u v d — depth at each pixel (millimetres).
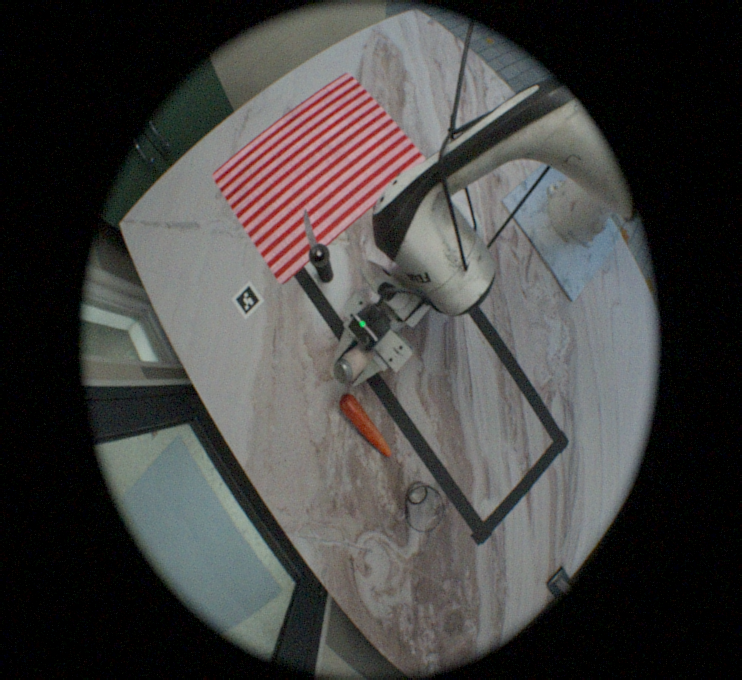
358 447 587
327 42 1358
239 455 578
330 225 636
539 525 576
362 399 598
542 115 169
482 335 619
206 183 644
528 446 595
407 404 599
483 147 207
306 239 631
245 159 651
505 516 577
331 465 581
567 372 615
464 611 551
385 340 443
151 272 616
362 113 672
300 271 624
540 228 640
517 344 619
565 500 583
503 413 602
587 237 605
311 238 445
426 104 683
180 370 1078
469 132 222
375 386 601
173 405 908
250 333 607
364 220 641
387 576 558
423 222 276
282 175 647
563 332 625
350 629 935
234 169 647
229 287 617
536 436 598
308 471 579
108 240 1028
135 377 796
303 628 748
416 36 714
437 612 550
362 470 582
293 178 647
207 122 899
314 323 613
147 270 616
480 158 214
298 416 590
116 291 1004
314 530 565
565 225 610
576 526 576
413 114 678
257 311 612
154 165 852
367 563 560
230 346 603
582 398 610
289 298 617
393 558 563
